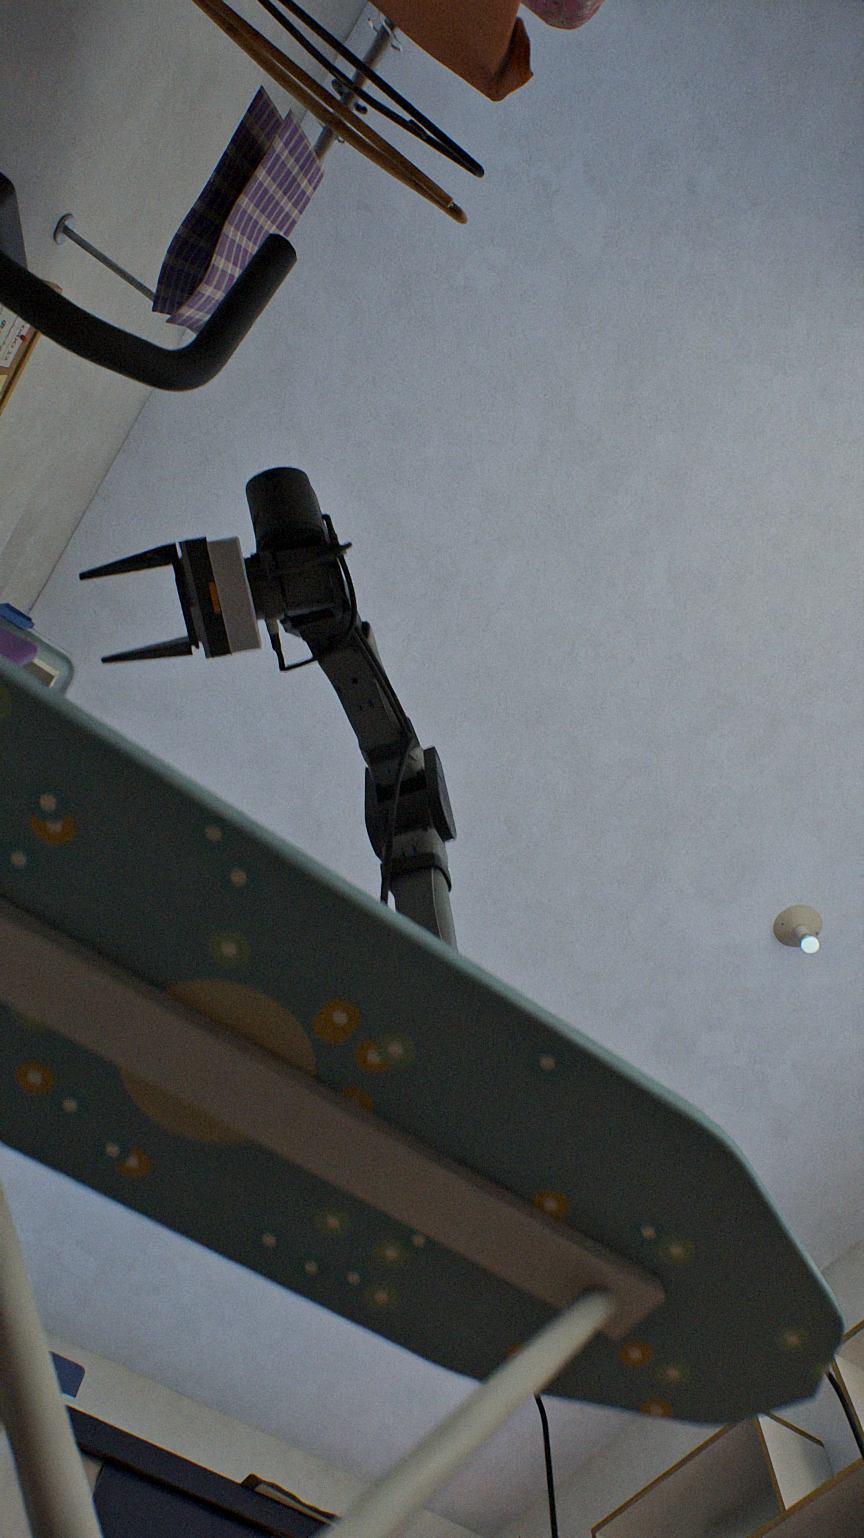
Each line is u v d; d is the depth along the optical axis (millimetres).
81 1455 2537
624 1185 688
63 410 1700
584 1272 698
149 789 571
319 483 2173
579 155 1917
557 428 2119
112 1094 663
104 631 2316
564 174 1930
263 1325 3258
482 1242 688
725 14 1823
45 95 1072
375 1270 726
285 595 803
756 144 1905
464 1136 673
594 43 1844
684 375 2072
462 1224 681
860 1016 2721
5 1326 373
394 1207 676
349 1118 646
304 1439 3490
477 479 2164
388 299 2023
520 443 2132
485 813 2490
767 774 2435
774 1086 2824
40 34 998
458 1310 741
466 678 2348
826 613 2271
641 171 1926
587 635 2301
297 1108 642
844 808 2468
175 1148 681
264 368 2080
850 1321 2921
